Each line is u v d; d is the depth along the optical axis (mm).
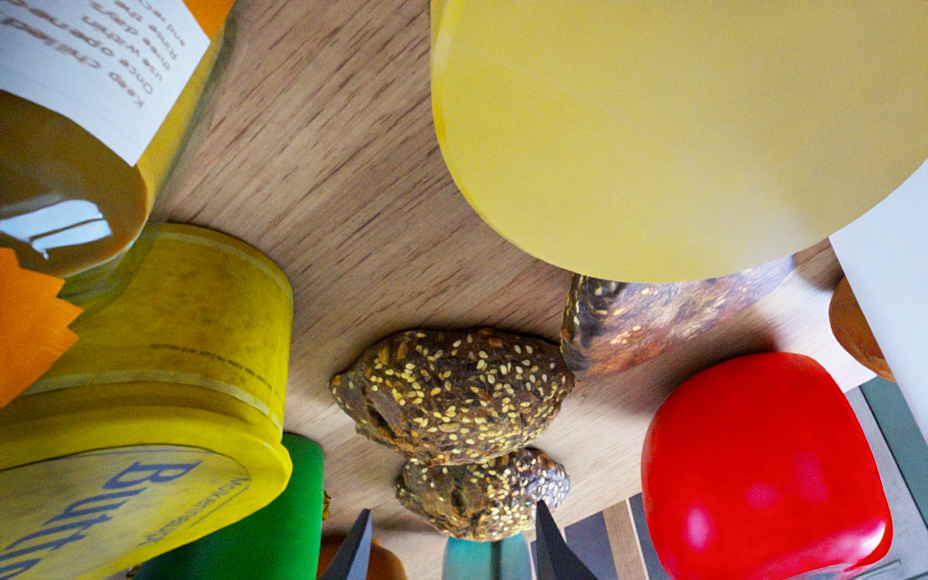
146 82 106
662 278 98
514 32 61
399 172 208
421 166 208
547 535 198
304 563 280
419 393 257
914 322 156
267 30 162
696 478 294
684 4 63
